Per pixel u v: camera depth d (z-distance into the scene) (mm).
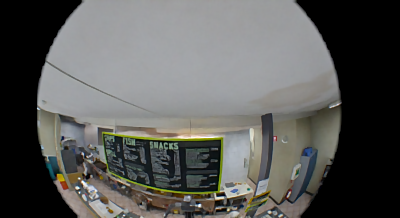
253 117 1230
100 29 62
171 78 271
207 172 1053
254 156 3556
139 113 898
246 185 2083
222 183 2512
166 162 1136
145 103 535
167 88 342
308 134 1206
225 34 115
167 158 1141
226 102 538
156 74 243
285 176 1304
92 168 2440
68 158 999
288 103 497
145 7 61
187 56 179
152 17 82
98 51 106
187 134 2053
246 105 606
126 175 1165
